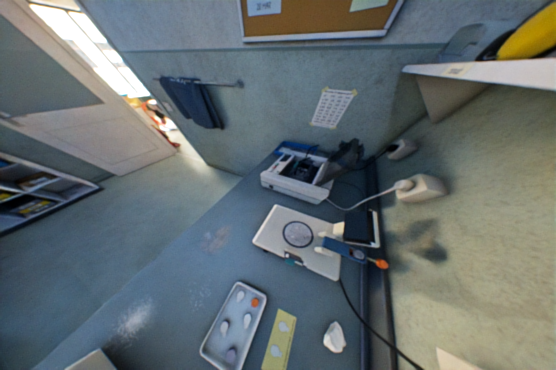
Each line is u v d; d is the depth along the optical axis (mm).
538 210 170
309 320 289
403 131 574
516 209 187
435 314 209
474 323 172
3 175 1128
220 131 1117
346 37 404
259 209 509
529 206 178
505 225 189
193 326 280
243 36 499
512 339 145
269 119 804
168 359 248
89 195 1505
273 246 350
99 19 679
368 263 370
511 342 144
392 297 280
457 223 241
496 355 148
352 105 565
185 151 2305
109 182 1683
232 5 448
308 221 408
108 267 986
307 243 354
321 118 668
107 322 282
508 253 175
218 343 262
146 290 323
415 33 358
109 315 290
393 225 373
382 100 510
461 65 166
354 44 417
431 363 188
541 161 188
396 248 329
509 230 183
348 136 696
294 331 277
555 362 122
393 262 317
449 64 192
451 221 251
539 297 143
